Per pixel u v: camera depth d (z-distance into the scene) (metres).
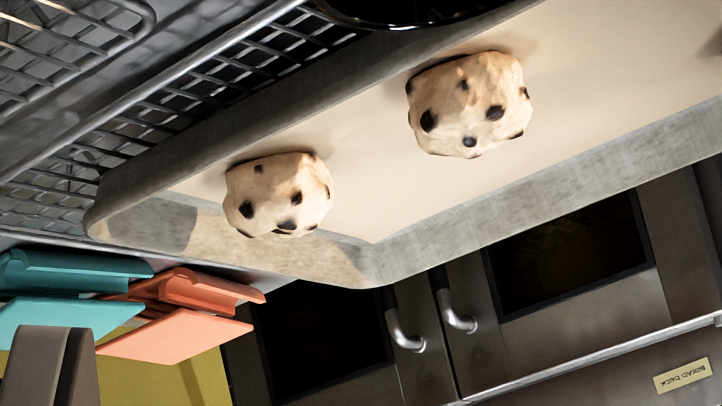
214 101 0.492
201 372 1.386
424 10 0.288
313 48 0.512
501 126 0.493
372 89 0.504
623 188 0.647
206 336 0.799
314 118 0.519
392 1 0.286
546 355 1.686
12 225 0.570
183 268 0.744
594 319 1.649
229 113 0.492
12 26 0.441
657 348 1.649
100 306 0.689
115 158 0.572
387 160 0.586
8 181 0.519
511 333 1.716
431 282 1.793
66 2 0.434
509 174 0.647
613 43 0.516
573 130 0.606
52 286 0.681
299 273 0.662
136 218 0.554
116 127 0.499
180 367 1.391
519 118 0.496
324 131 0.535
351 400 1.859
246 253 0.622
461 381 1.757
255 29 0.441
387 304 1.751
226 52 0.498
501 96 0.485
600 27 0.498
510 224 0.677
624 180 0.645
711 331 1.610
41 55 0.425
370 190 0.621
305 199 0.536
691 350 1.624
